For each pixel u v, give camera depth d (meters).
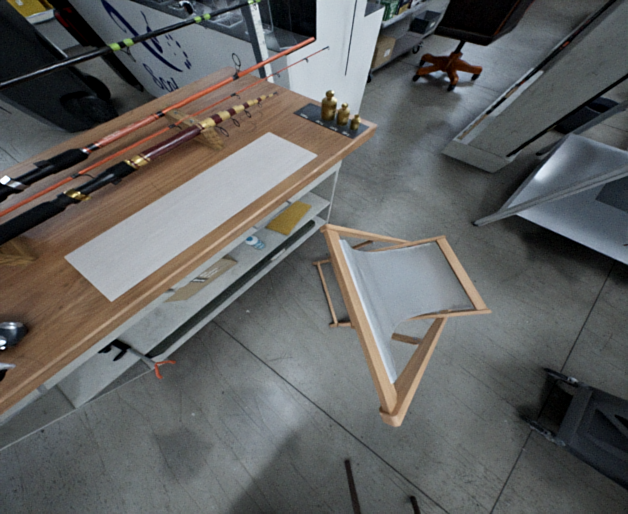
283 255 1.133
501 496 0.820
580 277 1.179
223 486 0.841
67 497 0.833
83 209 0.379
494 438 0.893
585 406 0.810
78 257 0.339
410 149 1.610
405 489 0.832
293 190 0.409
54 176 0.413
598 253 1.238
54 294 0.315
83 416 0.941
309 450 0.884
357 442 0.893
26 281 0.324
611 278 1.175
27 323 0.298
